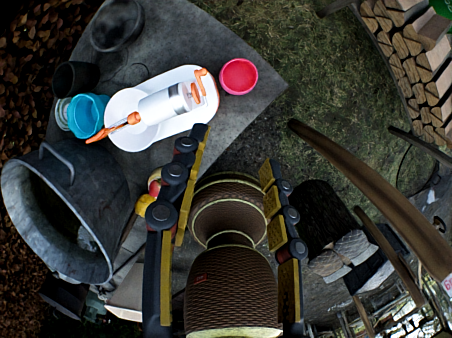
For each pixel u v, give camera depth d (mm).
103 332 1374
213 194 887
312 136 622
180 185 84
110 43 199
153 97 183
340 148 481
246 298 497
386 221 1462
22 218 230
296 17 542
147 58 260
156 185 370
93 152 309
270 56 669
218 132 381
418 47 268
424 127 576
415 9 163
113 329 1529
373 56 638
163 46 252
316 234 825
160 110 190
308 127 689
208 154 409
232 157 963
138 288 1214
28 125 292
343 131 917
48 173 174
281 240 108
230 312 456
